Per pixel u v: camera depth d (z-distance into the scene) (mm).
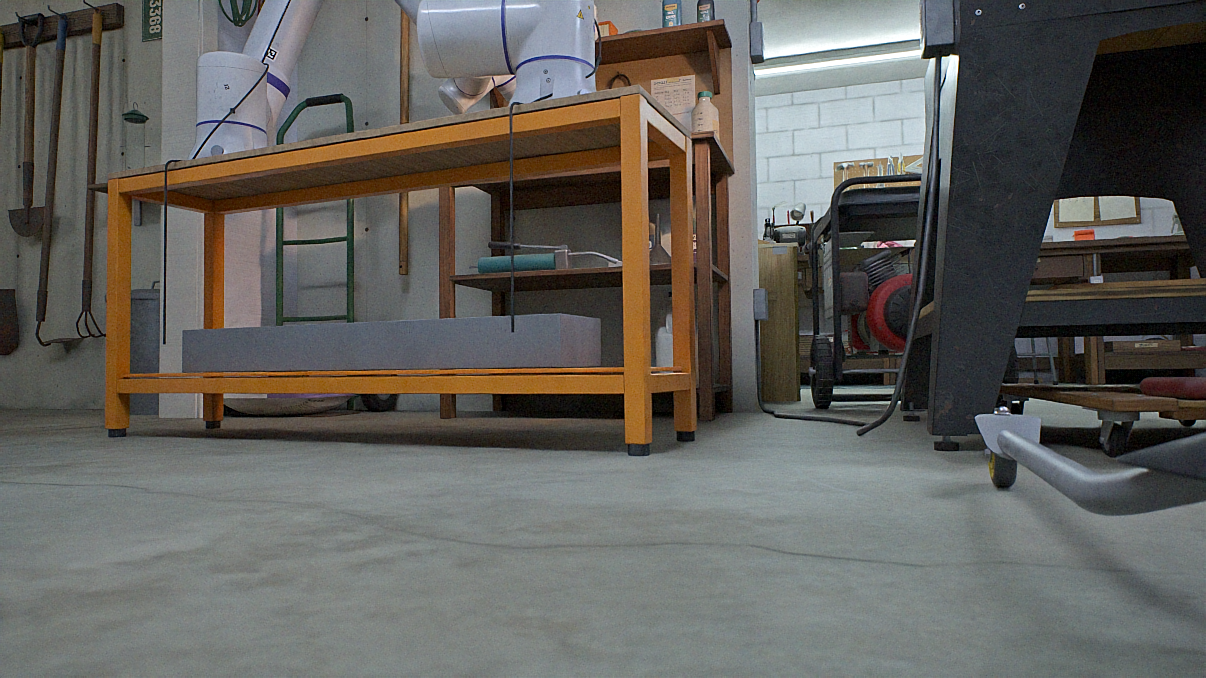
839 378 2580
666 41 2540
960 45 1407
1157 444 1398
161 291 2650
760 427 1899
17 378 3535
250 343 1754
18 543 698
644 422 1311
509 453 1389
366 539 696
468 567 593
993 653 404
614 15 2731
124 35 3411
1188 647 409
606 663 397
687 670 386
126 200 1882
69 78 3501
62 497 957
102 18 3403
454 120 1483
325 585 548
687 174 1579
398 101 2983
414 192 2948
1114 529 697
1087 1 1351
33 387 3504
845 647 415
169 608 499
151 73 3358
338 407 3017
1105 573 553
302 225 3096
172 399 2620
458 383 1463
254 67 1900
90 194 3316
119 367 1854
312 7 2129
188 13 2655
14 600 522
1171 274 5428
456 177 1800
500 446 1516
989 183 1361
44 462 1342
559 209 2769
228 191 2016
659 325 2398
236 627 460
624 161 1340
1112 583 528
